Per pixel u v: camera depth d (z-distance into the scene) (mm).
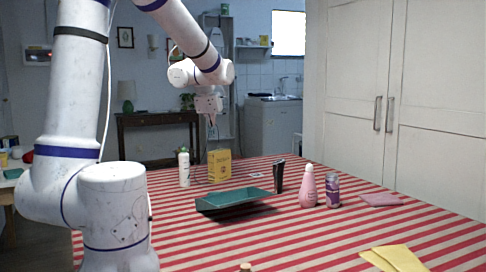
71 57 915
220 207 1232
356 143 1968
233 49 4401
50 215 875
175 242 1140
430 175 1571
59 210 856
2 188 1788
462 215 1454
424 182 1601
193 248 1102
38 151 895
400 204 1437
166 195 1565
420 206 1426
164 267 997
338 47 2037
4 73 3382
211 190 1627
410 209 1396
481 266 993
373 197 1482
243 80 4711
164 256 1055
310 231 1213
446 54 1461
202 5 4326
